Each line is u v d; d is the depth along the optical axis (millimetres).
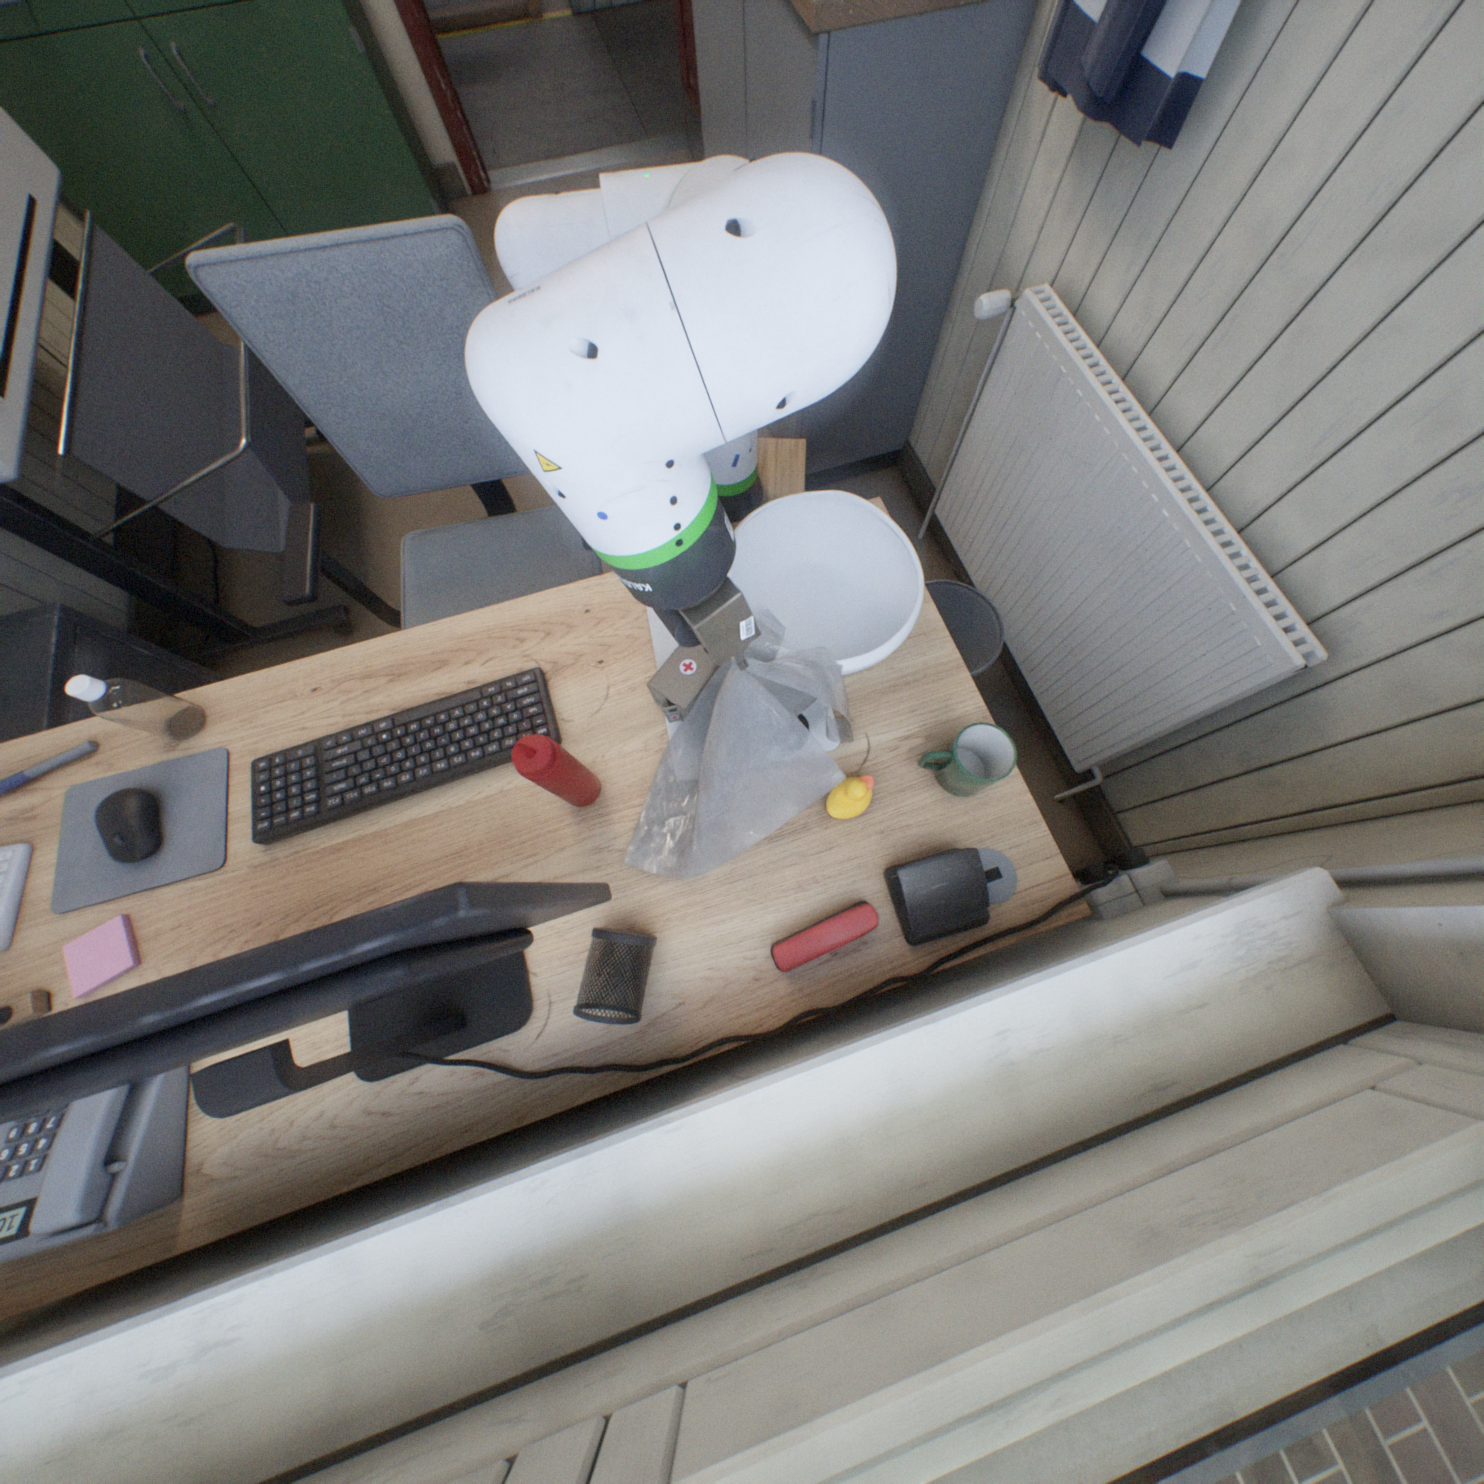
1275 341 761
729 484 1046
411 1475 349
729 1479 281
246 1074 404
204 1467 386
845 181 237
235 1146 627
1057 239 1034
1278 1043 465
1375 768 801
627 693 807
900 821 741
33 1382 401
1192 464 921
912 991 760
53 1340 550
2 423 992
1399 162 601
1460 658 677
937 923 662
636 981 620
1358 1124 365
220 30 1596
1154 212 856
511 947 507
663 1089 701
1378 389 673
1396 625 727
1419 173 593
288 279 813
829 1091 457
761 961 685
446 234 808
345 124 1829
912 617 714
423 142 2224
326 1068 450
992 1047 466
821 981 677
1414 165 592
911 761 769
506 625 846
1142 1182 385
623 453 291
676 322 251
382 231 792
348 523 1830
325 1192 612
